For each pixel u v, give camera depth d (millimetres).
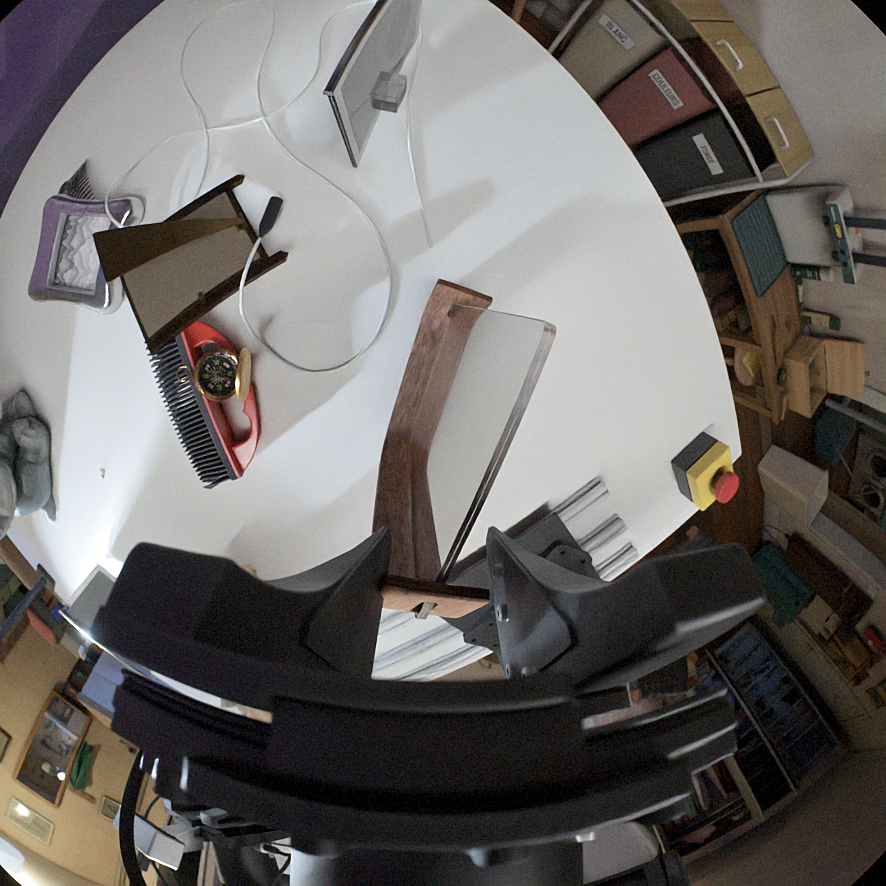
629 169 234
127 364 259
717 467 324
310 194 228
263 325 270
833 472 1926
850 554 902
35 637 1340
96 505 317
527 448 345
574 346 307
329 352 287
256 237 224
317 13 130
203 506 334
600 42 432
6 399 227
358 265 260
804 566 1360
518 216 254
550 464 355
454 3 139
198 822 97
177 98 149
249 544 360
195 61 129
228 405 294
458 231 256
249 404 278
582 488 371
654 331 306
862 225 238
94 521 326
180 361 234
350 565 90
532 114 209
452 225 254
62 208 134
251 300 259
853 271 349
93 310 206
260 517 346
